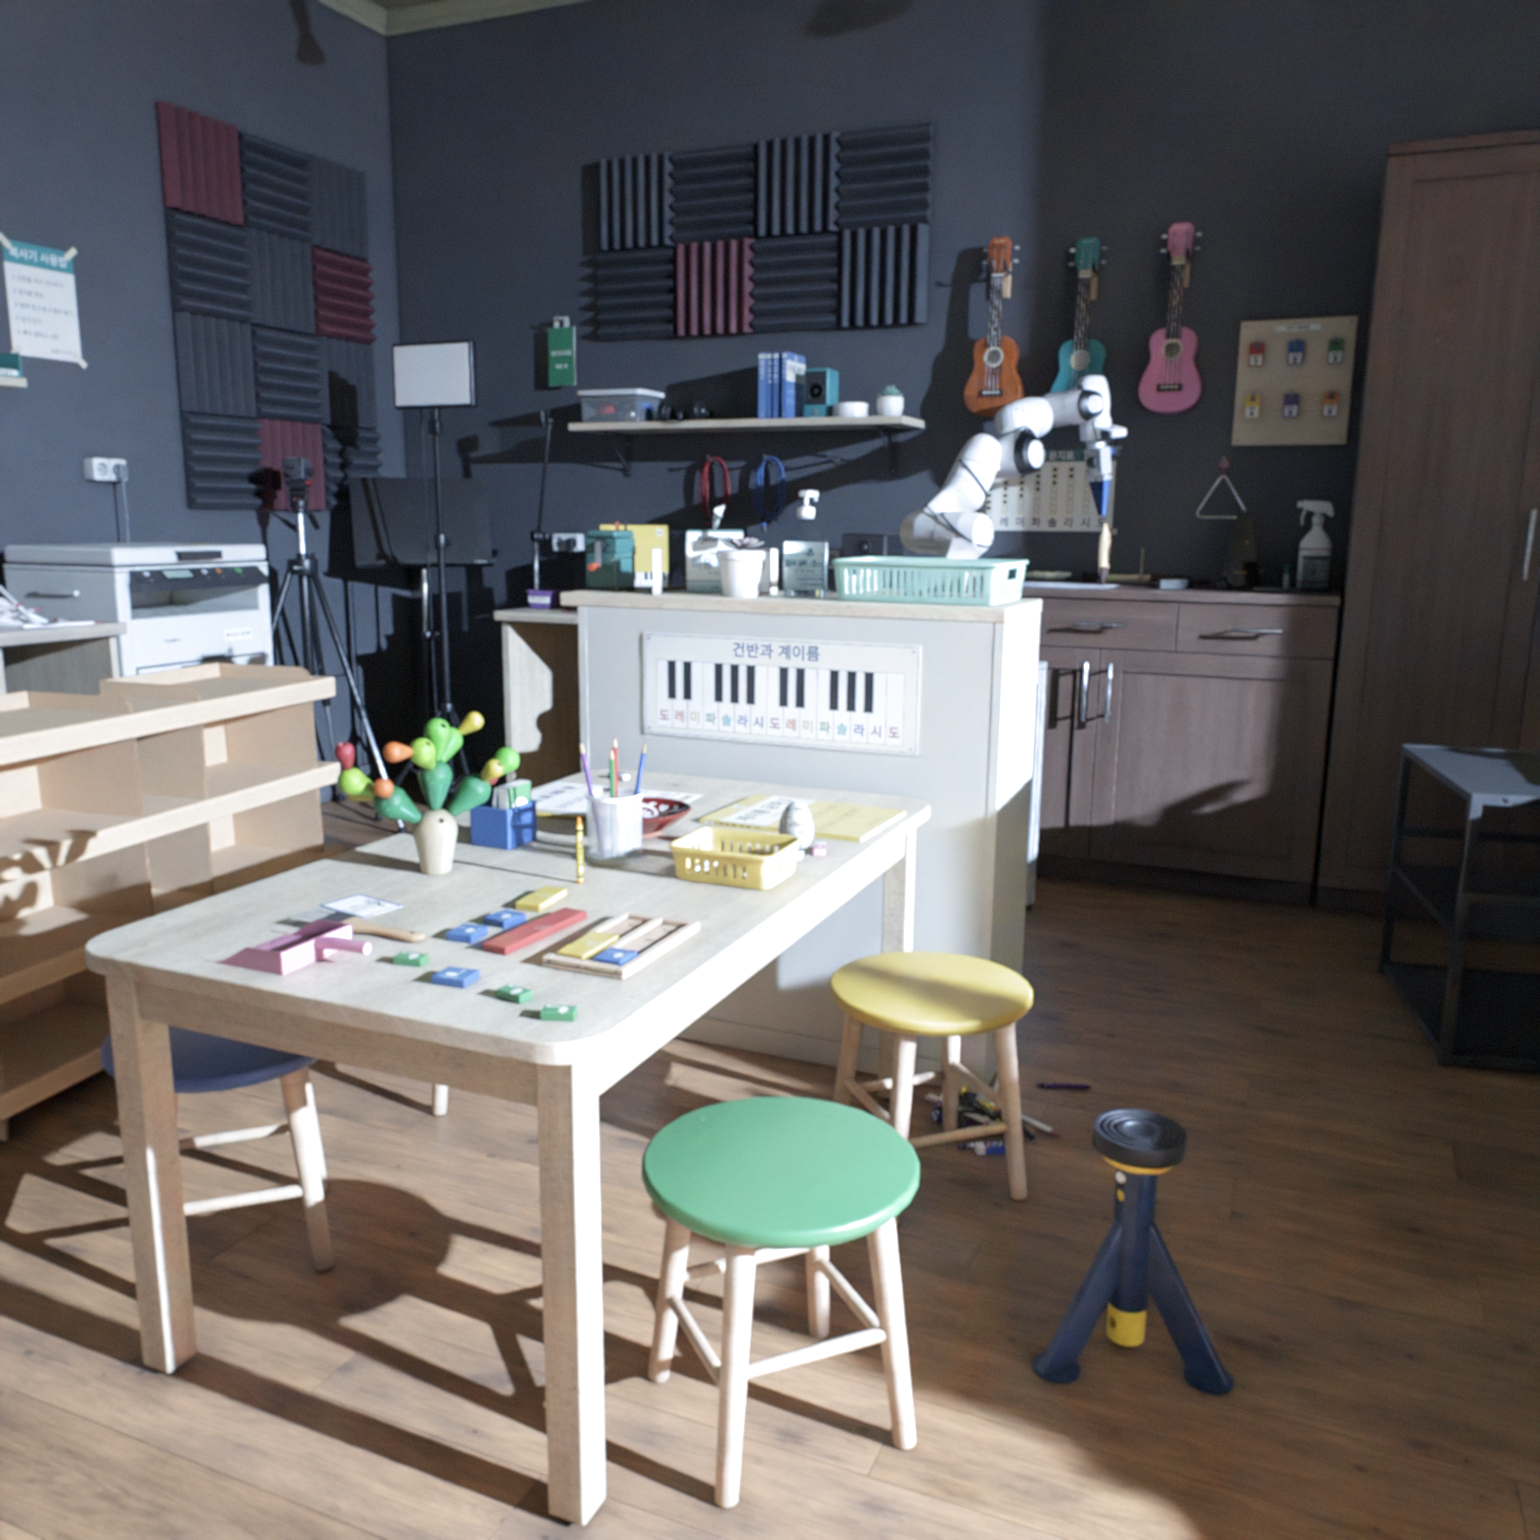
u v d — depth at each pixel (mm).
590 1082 1273
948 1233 1915
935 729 2288
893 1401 1460
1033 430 3416
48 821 2374
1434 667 3265
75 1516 1362
